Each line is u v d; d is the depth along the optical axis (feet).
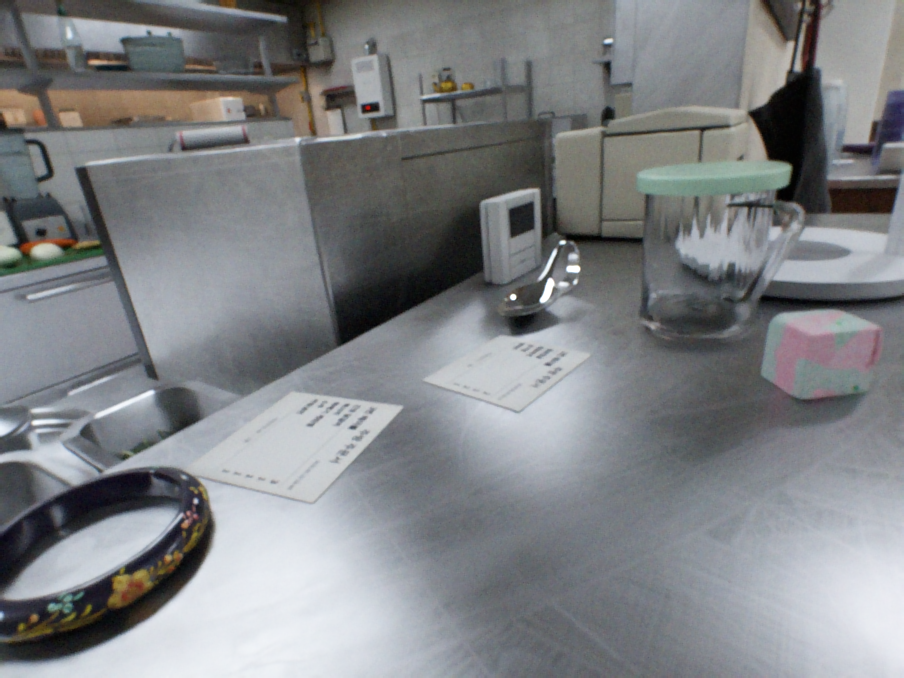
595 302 1.317
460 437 0.797
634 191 1.844
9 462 1.182
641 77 2.213
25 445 1.683
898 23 9.766
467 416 0.853
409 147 1.616
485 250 1.523
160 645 0.505
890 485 0.614
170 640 0.509
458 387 0.948
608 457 0.715
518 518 0.621
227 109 15.877
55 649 0.512
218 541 0.633
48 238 6.301
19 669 0.495
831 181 4.995
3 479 1.189
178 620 0.530
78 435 1.262
